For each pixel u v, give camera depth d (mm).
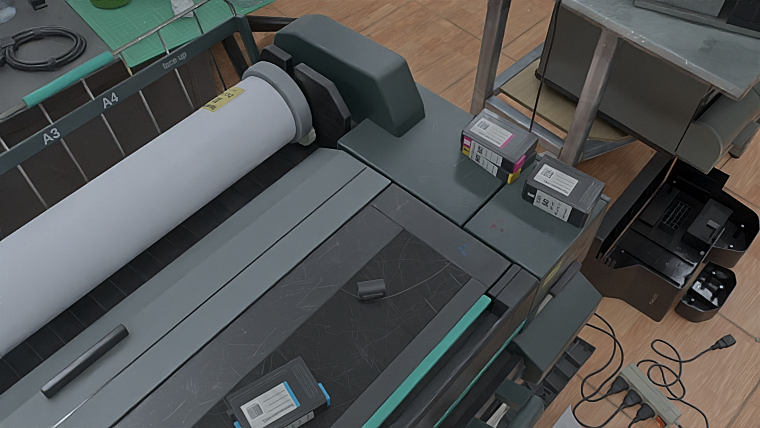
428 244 837
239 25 1006
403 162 915
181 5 1238
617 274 1718
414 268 817
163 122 1370
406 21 2476
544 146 1726
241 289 792
